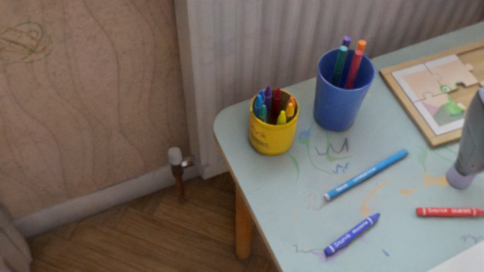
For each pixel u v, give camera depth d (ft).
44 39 2.410
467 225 2.074
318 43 2.761
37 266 3.488
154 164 3.633
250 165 2.224
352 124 2.363
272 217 2.080
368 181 2.187
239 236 3.229
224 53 2.511
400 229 2.059
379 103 2.439
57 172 3.242
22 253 3.351
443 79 2.490
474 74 2.539
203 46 2.410
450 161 2.253
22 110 2.704
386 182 2.185
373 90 2.486
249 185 2.165
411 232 2.052
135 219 3.702
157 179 3.724
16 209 3.368
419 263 1.977
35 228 3.554
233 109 2.403
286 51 2.699
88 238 3.611
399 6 2.833
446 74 2.509
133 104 3.035
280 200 2.126
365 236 2.039
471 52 2.628
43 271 3.468
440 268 1.964
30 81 2.573
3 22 2.251
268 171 2.207
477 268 1.967
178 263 3.515
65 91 2.726
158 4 2.528
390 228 2.061
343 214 2.094
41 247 3.567
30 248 3.561
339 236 2.037
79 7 2.352
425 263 1.977
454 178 2.139
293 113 2.092
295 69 2.867
